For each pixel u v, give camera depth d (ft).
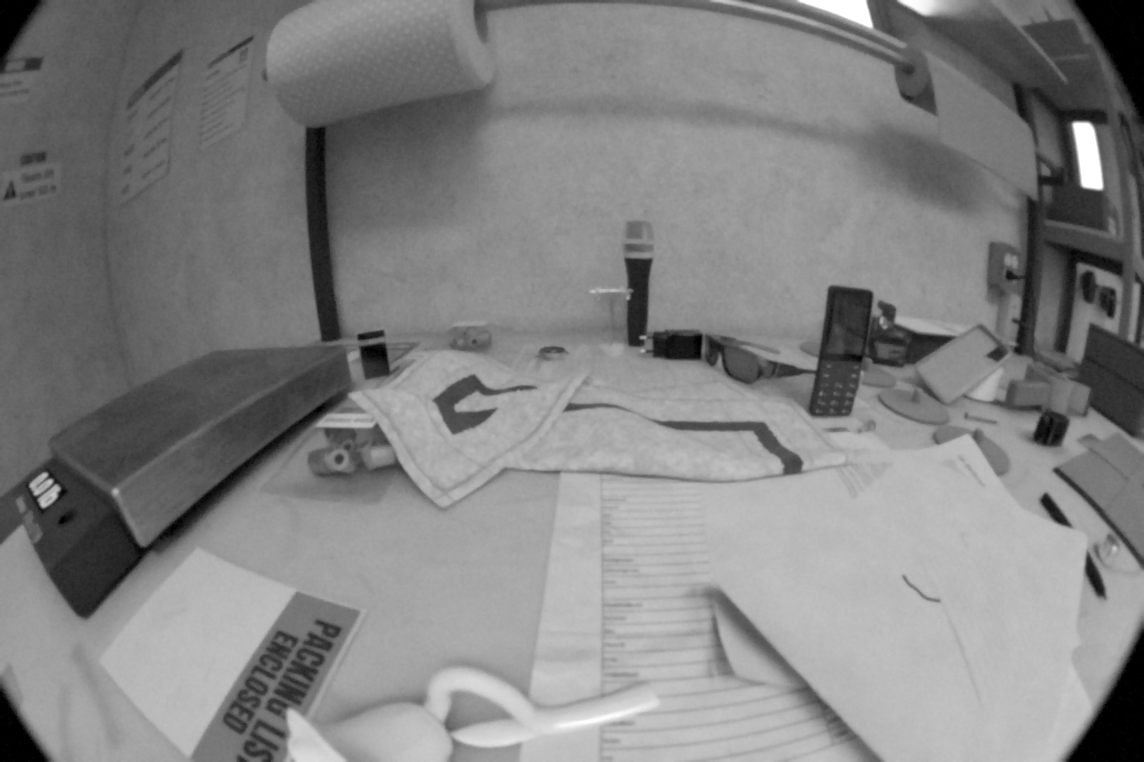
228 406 0.759
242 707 0.272
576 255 2.102
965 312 1.884
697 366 1.569
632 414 1.021
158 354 2.648
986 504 0.525
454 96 1.823
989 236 1.633
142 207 2.109
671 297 2.134
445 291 2.230
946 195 1.629
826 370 1.032
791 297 2.056
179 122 1.826
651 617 0.502
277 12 1.530
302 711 0.304
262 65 1.704
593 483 0.845
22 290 1.044
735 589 0.490
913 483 0.683
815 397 1.068
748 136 1.765
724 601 0.507
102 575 0.316
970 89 0.847
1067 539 0.262
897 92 1.449
